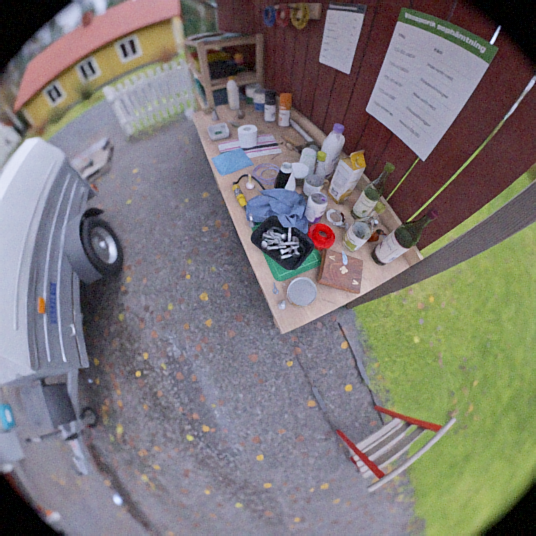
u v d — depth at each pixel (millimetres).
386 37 212
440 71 177
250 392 1161
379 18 167
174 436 1001
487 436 783
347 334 1306
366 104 468
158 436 985
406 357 1200
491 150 192
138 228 1556
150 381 1137
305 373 1214
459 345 1223
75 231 862
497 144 169
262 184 721
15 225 412
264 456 989
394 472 385
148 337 1248
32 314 469
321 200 565
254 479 907
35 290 532
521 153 120
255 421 1089
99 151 1881
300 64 588
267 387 1177
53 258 722
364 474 685
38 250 589
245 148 796
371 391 1136
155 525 543
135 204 1654
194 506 744
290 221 607
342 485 869
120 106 1615
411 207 535
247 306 1358
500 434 696
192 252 1482
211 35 759
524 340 1047
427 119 310
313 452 1002
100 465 749
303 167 669
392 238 496
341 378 1200
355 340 1291
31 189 518
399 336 1274
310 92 673
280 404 1137
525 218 177
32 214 538
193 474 887
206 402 1120
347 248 616
